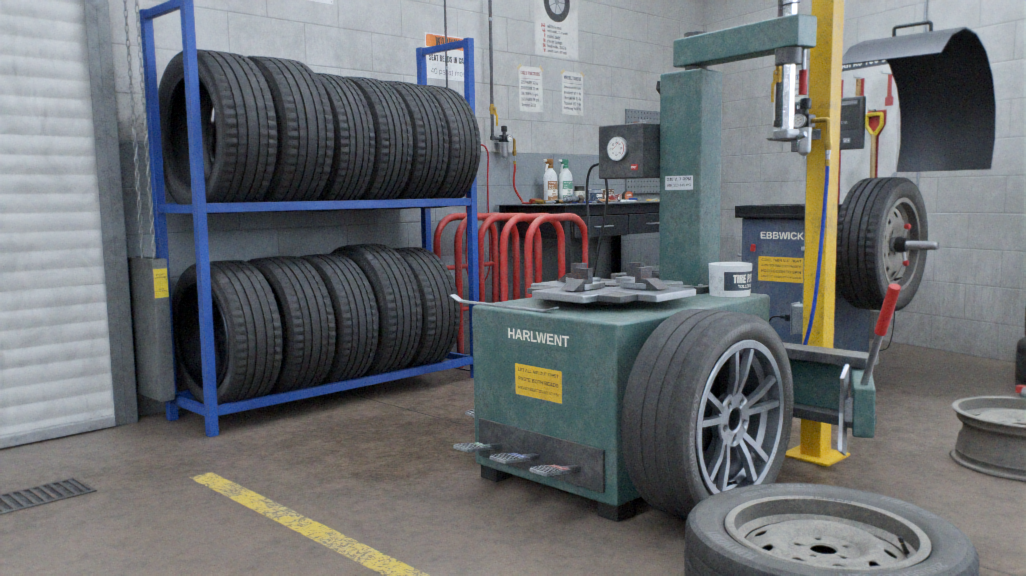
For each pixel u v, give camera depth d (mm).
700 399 2319
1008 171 4727
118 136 3749
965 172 4942
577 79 5791
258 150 3475
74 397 3628
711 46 3025
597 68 5927
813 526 2098
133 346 3811
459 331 4792
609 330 2488
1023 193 4664
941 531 1956
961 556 1825
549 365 2672
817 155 3017
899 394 4085
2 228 3403
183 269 3991
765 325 2531
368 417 3807
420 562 2307
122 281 3708
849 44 5575
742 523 2130
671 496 2376
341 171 3803
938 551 1860
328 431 3593
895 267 4100
